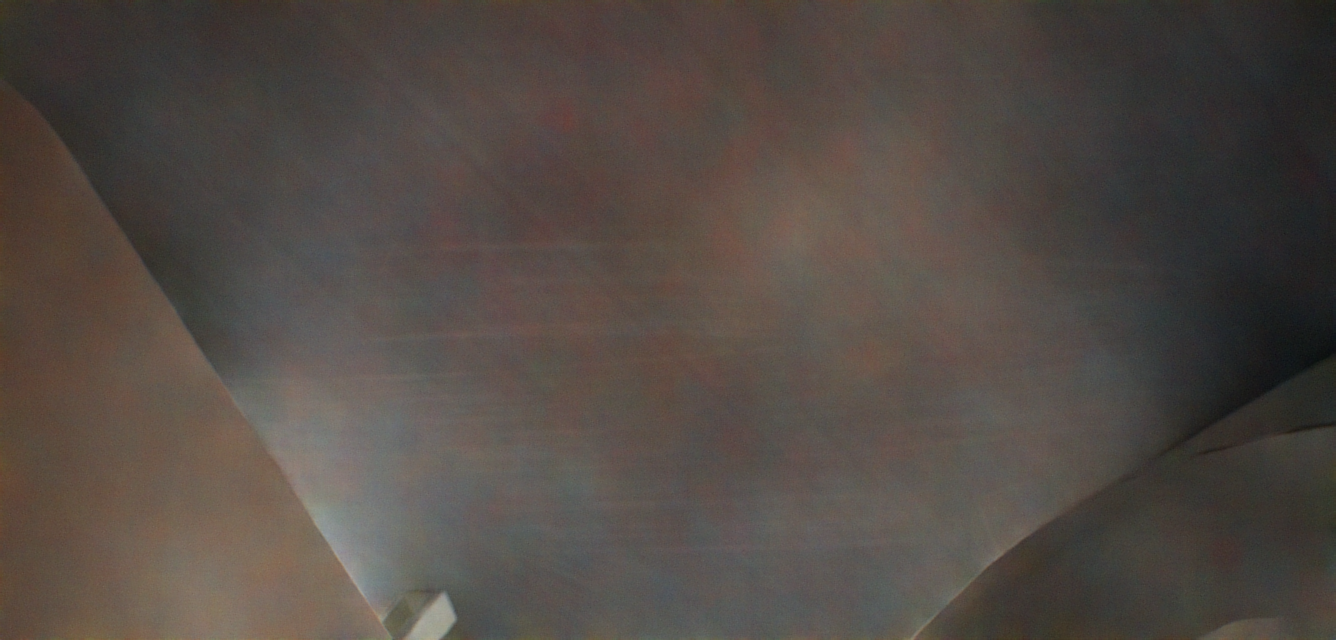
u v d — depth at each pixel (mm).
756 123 506
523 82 510
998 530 614
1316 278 511
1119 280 524
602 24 491
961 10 468
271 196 559
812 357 569
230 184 559
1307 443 466
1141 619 452
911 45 478
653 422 605
